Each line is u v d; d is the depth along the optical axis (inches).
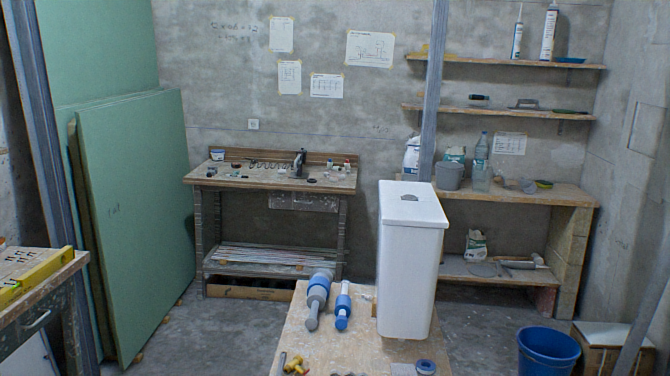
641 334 89.22
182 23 127.80
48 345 92.57
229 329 114.69
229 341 110.18
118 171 96.63
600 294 117.78
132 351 100.45
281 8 125.46
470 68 126.64
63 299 70.43
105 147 92.11
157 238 113.37
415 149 126.55
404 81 128.43
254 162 131.76
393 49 126.46
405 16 124.27
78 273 90.84
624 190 110.05
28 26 76.91
